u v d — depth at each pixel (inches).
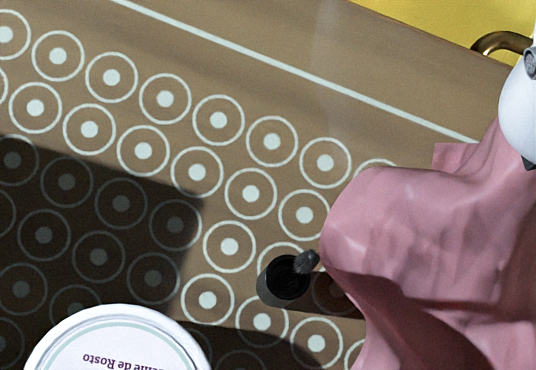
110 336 20.55
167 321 20.65
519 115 17.87
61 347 20.48
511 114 18.08
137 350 20.55
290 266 21.61
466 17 53.55
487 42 26.35
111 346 20.53
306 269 18.37
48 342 20.48
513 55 53.48
